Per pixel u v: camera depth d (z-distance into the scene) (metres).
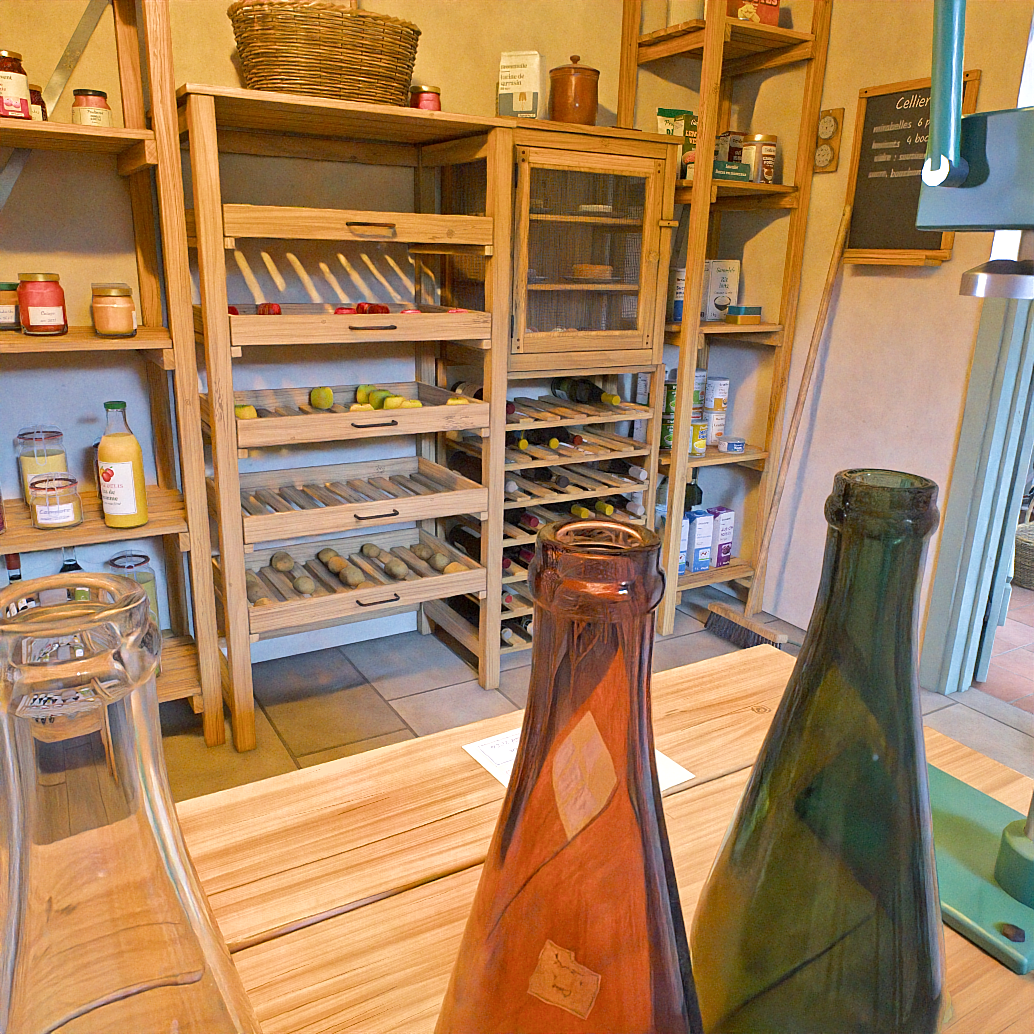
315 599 2.101
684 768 0.650
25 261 2.018
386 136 2.253
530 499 2.499
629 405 2.700
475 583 2.324
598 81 2.637
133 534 1.912
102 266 2.100
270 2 1.817
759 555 2.708
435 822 0.581
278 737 2.179
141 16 2.008
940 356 2.363
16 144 1.876
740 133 2.687
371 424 2.020
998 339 2.209
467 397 2.277
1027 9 2.066
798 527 2.863
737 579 3.022
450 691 2.428
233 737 2.128
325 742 2.160
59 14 1.930
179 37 2.057
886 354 2.504
